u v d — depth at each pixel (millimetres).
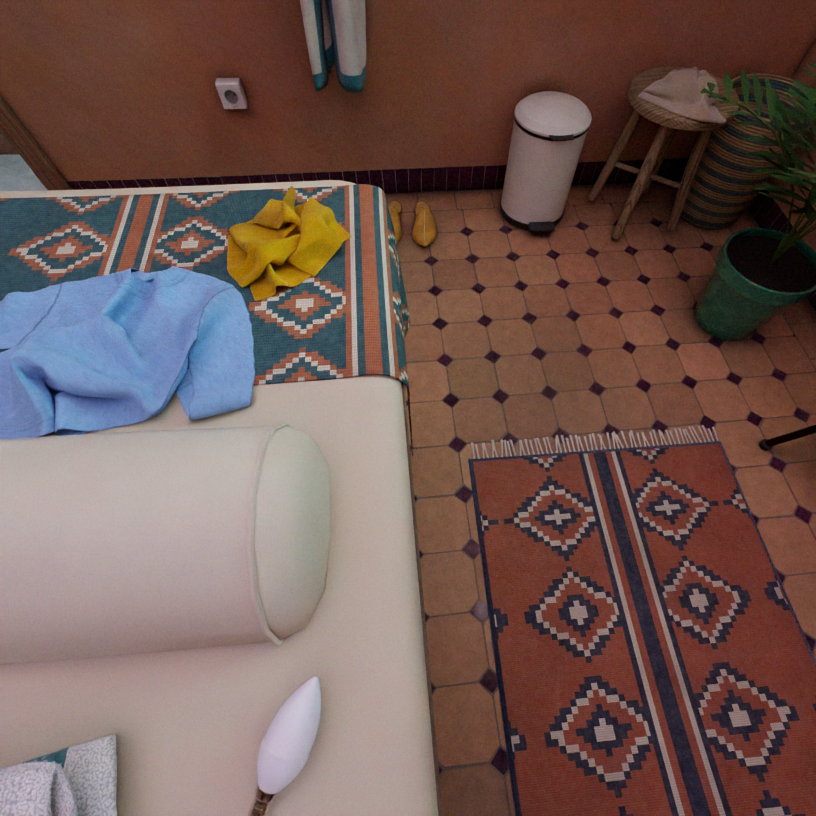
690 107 1332
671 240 1729
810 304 1598
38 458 364
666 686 1009
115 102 1444
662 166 1838
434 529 1172
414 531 470
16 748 352
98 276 582
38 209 644
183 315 551
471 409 1346
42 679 373
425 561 1133
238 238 605
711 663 1034
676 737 964
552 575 1118
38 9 1243
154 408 478
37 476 350
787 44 1508
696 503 1218
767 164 1517
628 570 1129
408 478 491
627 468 1261
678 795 918
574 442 1303
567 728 966
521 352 1451
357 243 625
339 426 493
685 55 1500
